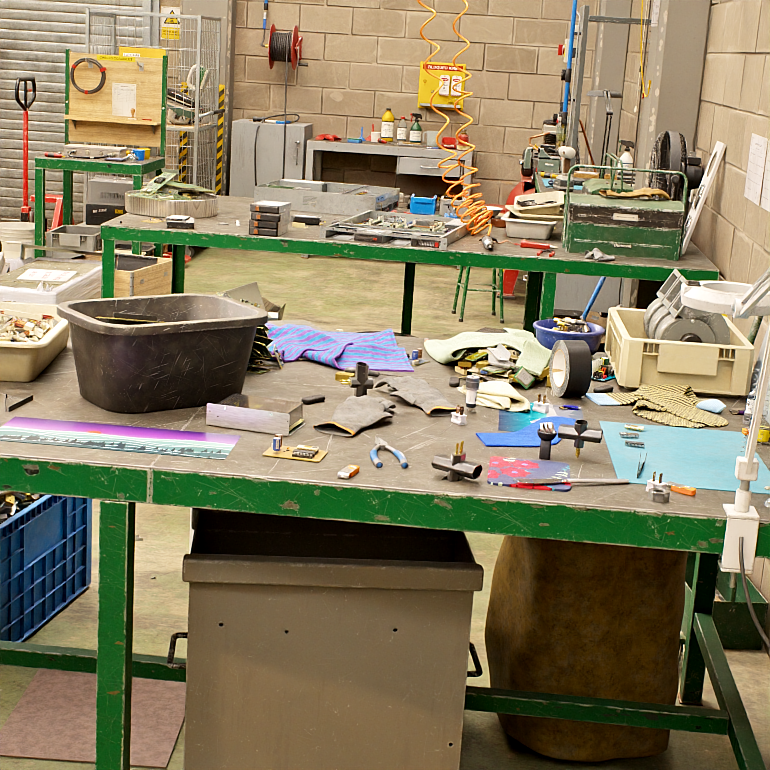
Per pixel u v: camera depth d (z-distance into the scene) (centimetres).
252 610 257.0
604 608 308.9
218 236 520.0
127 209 560.7
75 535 393.4
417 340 343.4
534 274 574.8
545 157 805.0
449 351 310.4
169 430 252.4
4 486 234.2
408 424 267.0
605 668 311.3
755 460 223.7
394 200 635.0
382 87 1063.9
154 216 551.9
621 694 313.5
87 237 848.2
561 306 728.5
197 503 231.9
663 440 266.4
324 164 1081.2
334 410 273.6
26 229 844.2
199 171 1069.7
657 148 583.0
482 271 1032.2
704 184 581.9
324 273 978.8
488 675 366.6
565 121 830.1
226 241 520.2
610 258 511.7
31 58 1075.3
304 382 294.3
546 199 583.2
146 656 307.0
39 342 276.9
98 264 667.0
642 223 522.2
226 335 267.5
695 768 325.2
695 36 606.4
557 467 243.9
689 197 616.5
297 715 262.7
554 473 240.3
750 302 230.9
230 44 1048.3
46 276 626.2
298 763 265.1
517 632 320.4
